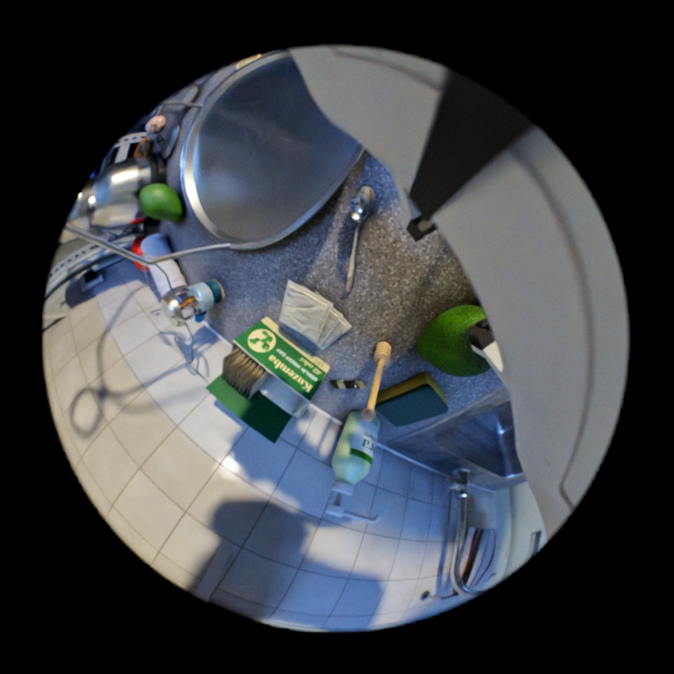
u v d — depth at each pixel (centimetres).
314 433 31.8
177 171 15.5
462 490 27.2
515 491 39.2
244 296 25.6
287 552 14.5
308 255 18.5
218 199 17.0
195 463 18.1
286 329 26.1
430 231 7.7
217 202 17.3
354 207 13.7
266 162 13.0
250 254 20.9
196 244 23.2
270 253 19.9
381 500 26.6
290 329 25.8
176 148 12.6
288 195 14.8
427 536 22.2
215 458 20.3
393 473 32.2
